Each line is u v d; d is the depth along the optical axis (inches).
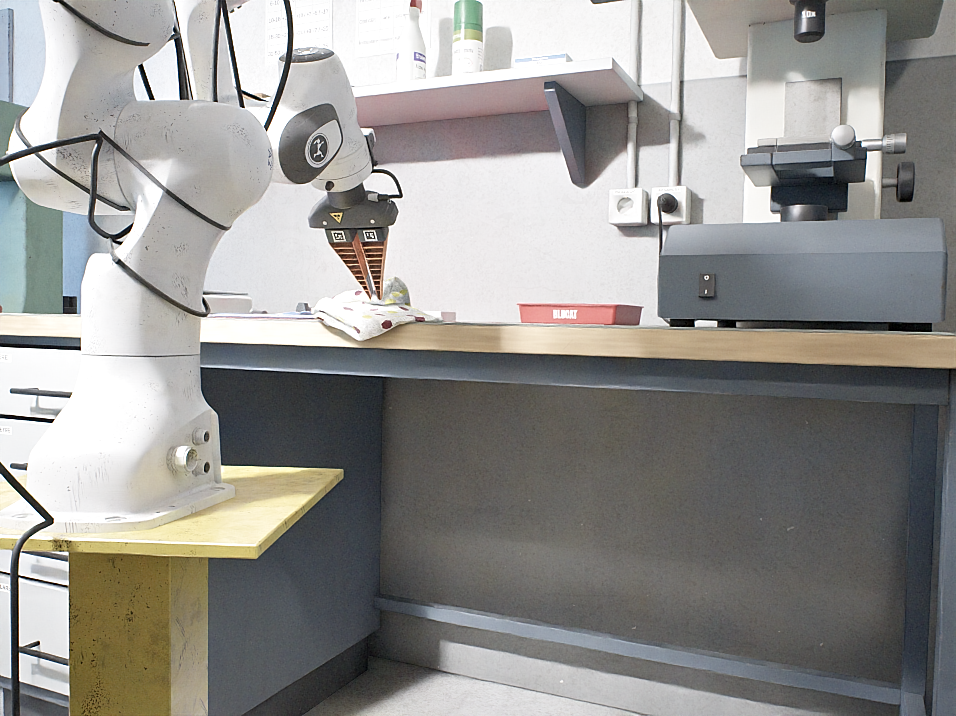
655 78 69.26
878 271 41.33
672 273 45.57
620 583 71.71
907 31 57.52
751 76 56.99
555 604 74.24
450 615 74.90
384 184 80.35
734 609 67.79
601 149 71.35
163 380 30.70
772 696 66.73
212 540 26.08
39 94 30.06
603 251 71.53
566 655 73.94
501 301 75.60
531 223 74.19
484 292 76.28
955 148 60.35
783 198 54.32
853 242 42.50
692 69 67.99
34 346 69.51
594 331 42.82
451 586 78.53
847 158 45.41
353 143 42.67
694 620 69.16
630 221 68.30
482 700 73.50
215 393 58.00
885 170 62.31
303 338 50.39
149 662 30.88
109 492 27.52
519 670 75.87
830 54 54.86
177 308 31.15
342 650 73.82
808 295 42.71
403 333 47.50
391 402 80.69
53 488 27.52
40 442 28.46
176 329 31.18
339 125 40.46
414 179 78.97
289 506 31.01
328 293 83.38
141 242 30.08
